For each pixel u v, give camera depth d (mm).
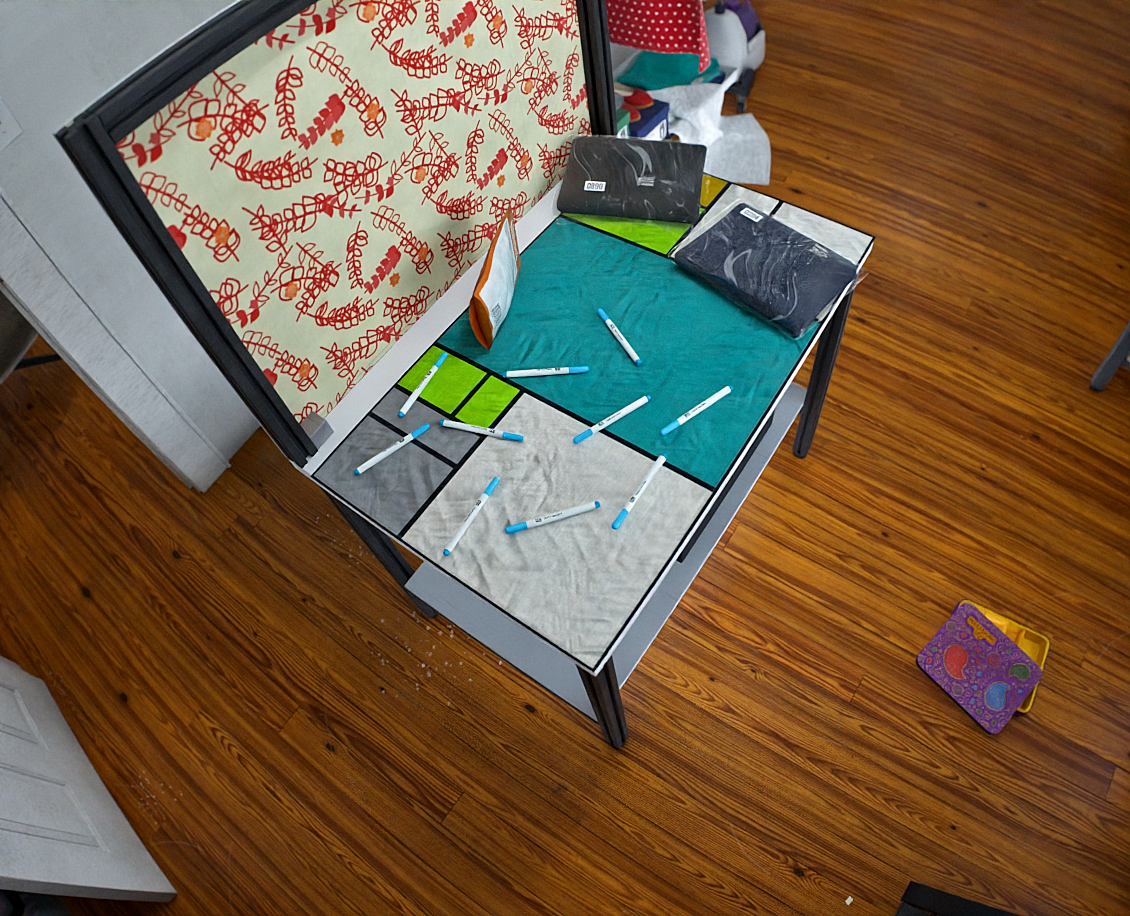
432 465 1100
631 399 1119
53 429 2256
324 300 1056
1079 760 1355
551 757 1543
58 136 603
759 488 1822
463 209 1222
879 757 1445
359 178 997
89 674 1758
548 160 1354
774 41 2948
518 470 1077
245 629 1784
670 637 1653
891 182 2370
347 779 1560
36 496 2110
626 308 1216
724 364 1133
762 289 1151
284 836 1500
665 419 1093
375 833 1490
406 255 1160
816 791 1430
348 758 1586
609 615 946
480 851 1450
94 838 1333
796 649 1598
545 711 1598
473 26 1020
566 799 1491
